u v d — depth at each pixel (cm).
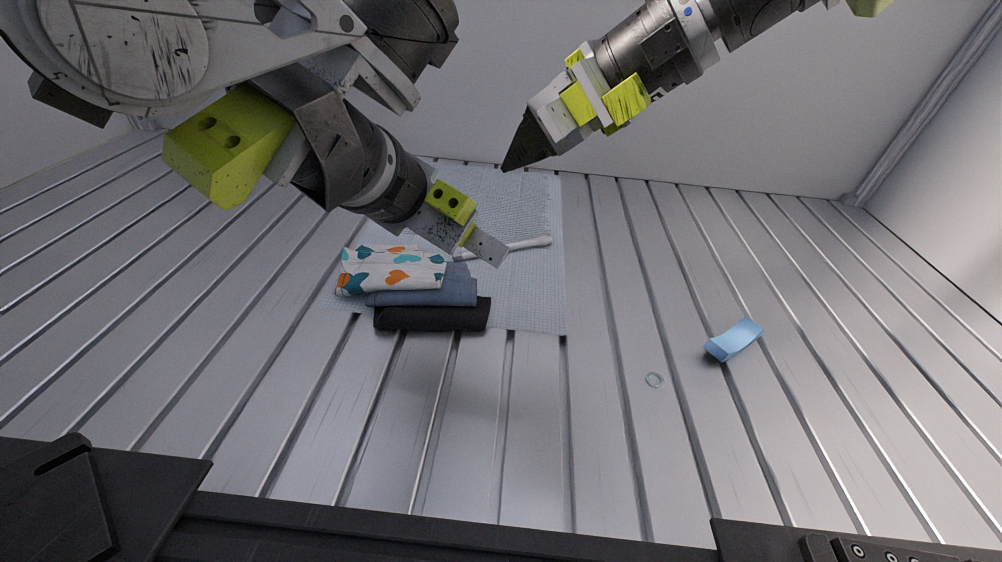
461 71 68.6
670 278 55.5
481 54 66.7
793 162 74.5
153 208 58.8
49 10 11.5
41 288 45.8
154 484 26.6
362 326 44.5
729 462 35.8
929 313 54.1
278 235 56.0
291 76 18.7
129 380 37.3
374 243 56.3
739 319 50.3
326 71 18.9
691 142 73.5
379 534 26.0
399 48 20.5
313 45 16.9
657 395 40.6
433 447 35.9
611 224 65.2
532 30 63.8
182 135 18.0
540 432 36.6
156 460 27.8
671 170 77.3
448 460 34.0
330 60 18.9
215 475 31.6
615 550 26.3
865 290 57.0
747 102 68.3
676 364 43.9
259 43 15.6
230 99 19.0
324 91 18.5
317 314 45.4
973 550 27.5
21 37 12.0
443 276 49.8
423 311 44.9
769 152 73.6
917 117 66.4
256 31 15.3
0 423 33.7
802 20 60.3
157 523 25.0
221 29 14.6
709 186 78.9
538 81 68.7
